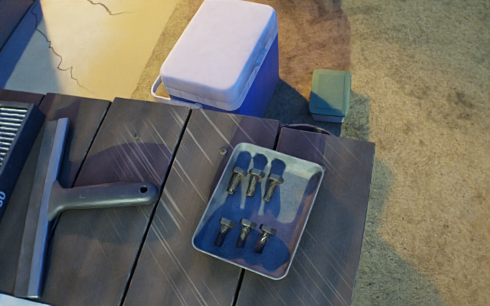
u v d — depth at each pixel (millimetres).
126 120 561
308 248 451
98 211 501
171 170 517
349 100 1395
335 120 1413
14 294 454
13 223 507
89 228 491
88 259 473
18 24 1979
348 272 434
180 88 1193
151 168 521
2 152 539
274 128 528
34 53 1798
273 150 484
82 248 480
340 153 501
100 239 483
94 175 526
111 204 484
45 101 598
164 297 443
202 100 1201
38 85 1694
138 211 495
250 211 476
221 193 483
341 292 425
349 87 1418
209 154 521
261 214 472
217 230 469
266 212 473
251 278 443
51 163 528
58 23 1876
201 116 550
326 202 474
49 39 1829
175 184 507
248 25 1230
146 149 535
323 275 436
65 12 1909
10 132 551
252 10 1260
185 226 480
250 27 1225
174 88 1206
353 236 452
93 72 1683
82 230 491
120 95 1603
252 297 433
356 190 476
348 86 1421
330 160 498
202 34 1234
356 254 442
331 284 430
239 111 1217
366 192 474
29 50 1814
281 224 464
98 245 480
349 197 473
